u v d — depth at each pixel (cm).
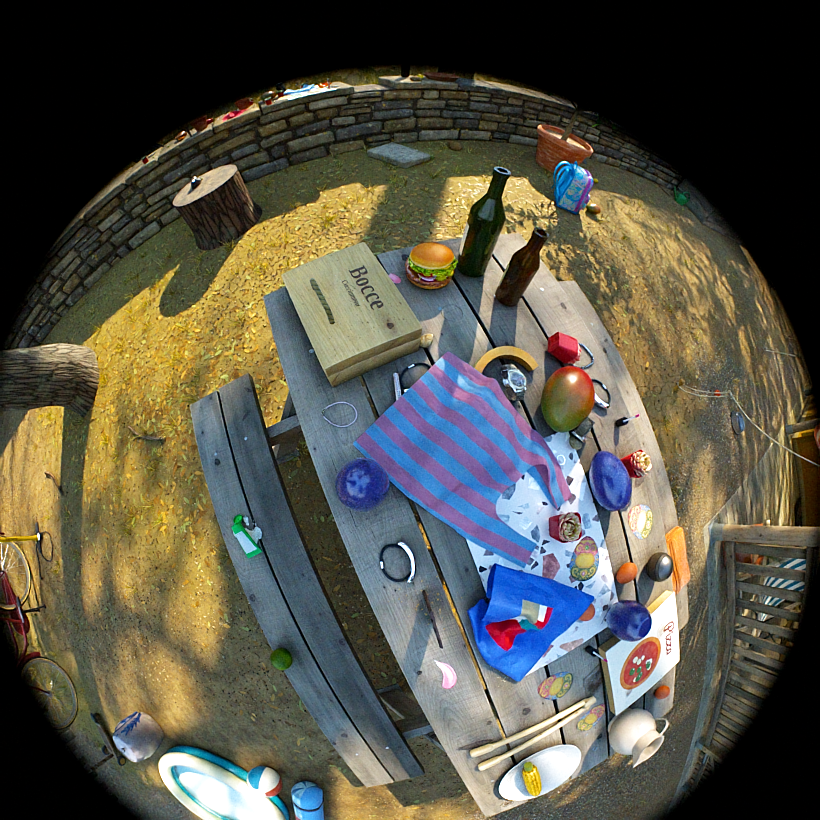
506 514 56.5
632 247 146.1
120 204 85.5
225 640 124.8
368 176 142.7
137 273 132.3
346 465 46.5
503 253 60.5
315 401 57.2
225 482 85.6
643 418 90.2
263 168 133.5
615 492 49.3
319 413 57.1
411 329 49.2
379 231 134.6
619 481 48.8
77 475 126.0
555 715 53.7
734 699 95.6
